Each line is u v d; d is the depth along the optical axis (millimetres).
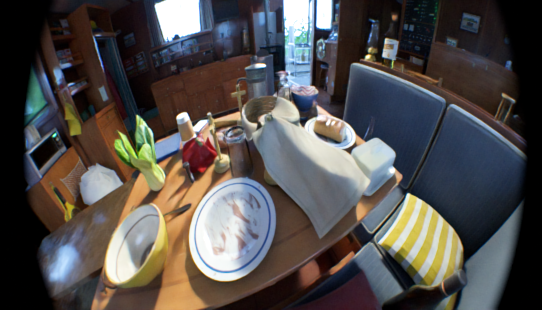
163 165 427
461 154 304
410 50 1488
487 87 534
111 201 630
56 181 510
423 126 457
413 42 1406
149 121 1908
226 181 337
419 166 513
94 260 353
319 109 651
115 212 574
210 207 289
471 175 268
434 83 419
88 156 943
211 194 311
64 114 628
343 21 2002
